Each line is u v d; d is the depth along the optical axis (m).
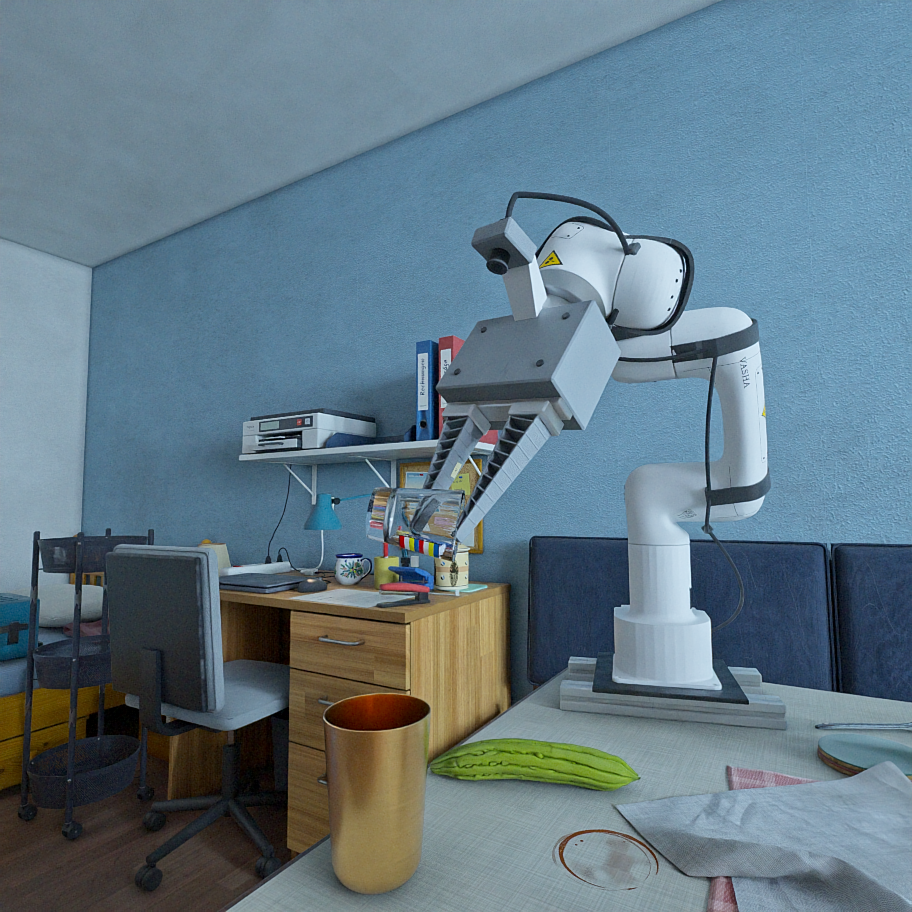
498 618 1.813
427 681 1.464
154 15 1.707
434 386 1.774
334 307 2.412
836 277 1.480
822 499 1.467
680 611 0.737
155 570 1.524
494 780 0.546
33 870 1.577
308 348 2.478
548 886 0.394
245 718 1.516
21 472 3.140
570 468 1.825
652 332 0.490
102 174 2.520
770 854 0.393
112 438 3.263
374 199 2.332
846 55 1.499
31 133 2.240
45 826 1.794
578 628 1.638
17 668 2.048
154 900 1.453
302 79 1.968
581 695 0.723
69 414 3.359
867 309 1.441
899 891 0.384
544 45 1.830
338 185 2.444
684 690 0.693
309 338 2.479
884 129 1.446
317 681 1.541
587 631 1.624
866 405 1.430
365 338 2.311
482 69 1.929
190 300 2.952
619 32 1.782
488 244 0.423
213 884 1.513
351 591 1.744
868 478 1.419
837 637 1.339
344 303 2.383
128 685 1.594
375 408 2.261
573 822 0.473
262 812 1.866
